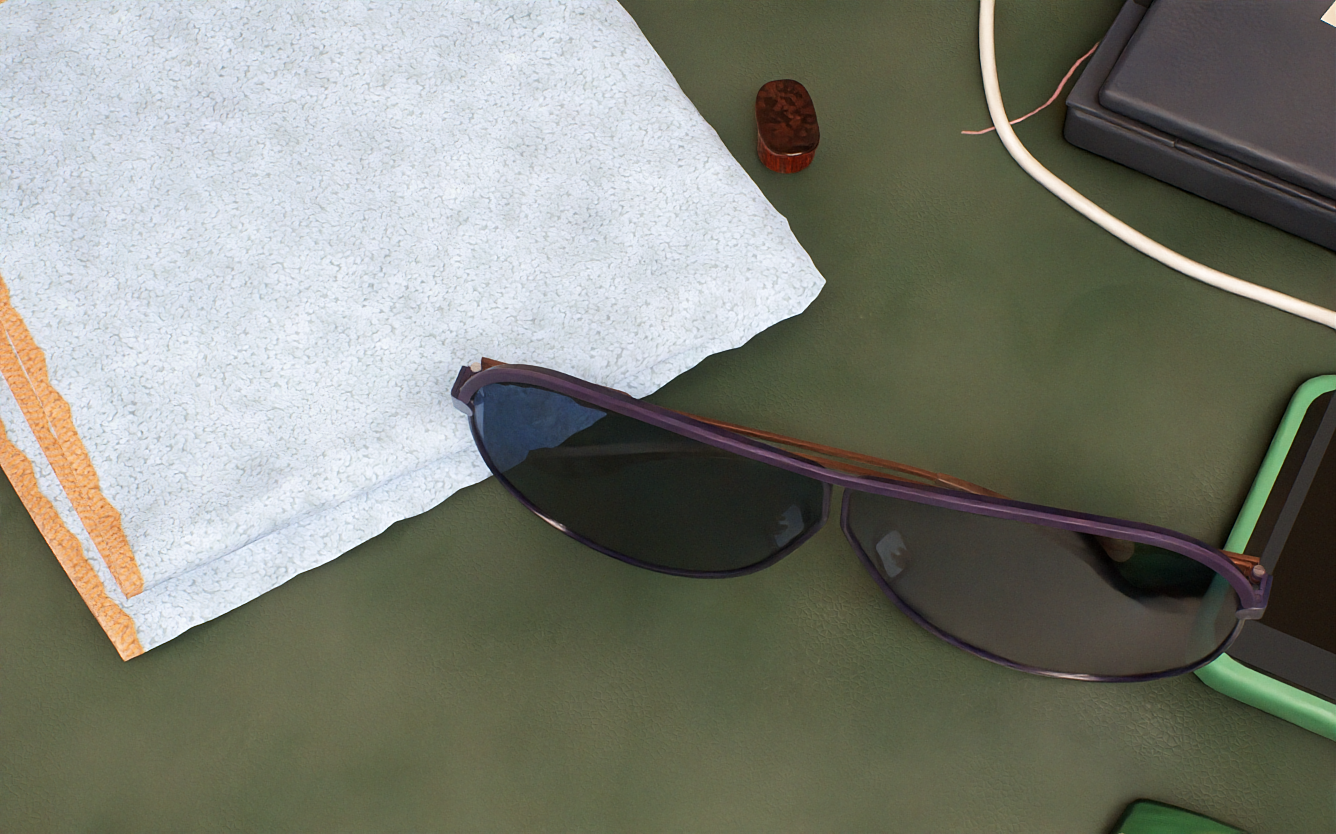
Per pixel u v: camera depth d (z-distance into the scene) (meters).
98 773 0.442
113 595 0.456
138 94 0.515
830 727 0.446
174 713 0.449
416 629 0.457
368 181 0.502
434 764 0.443
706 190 0.500
